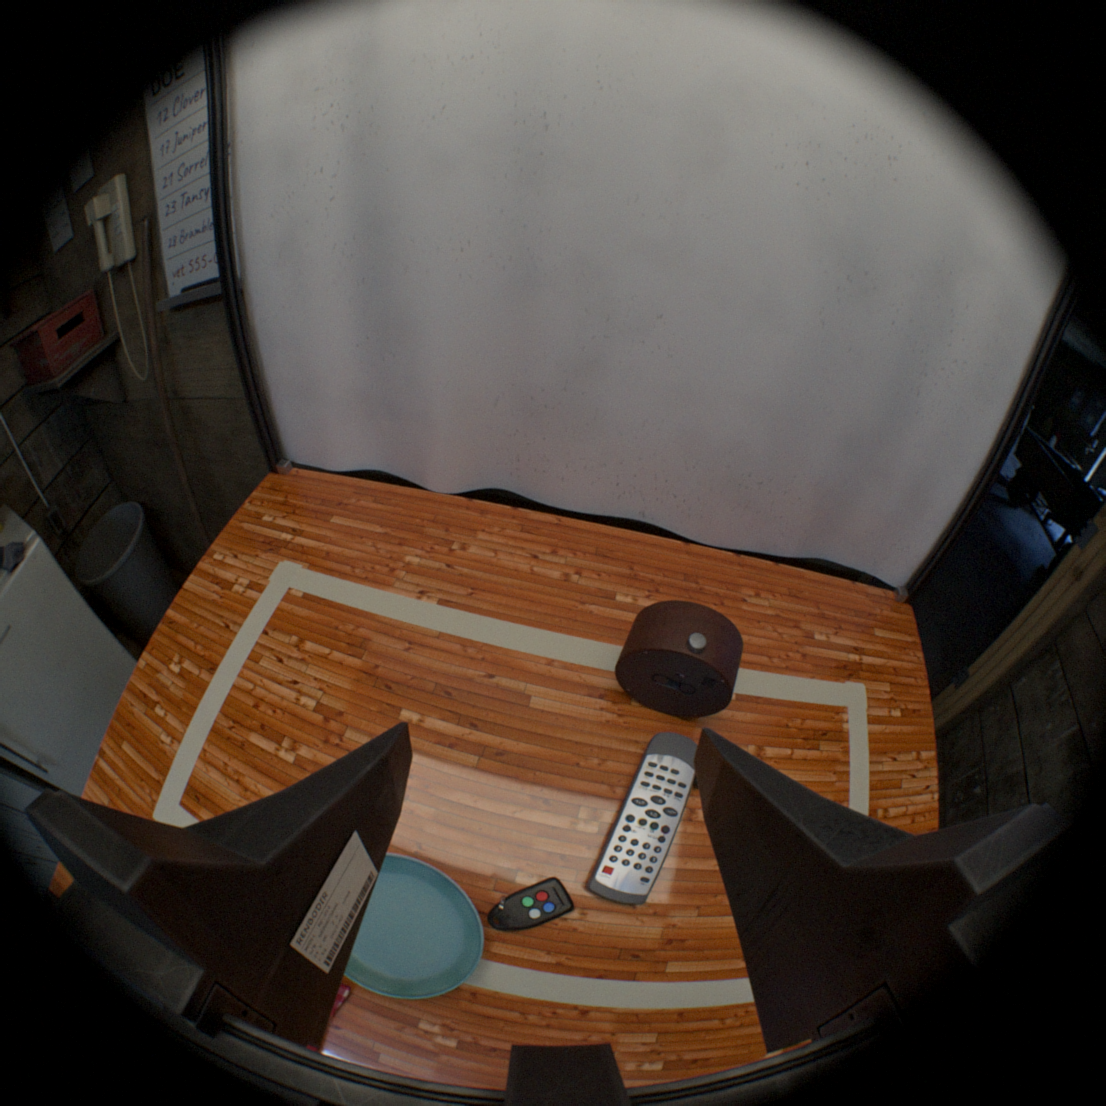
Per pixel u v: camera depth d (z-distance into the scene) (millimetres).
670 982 244
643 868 313
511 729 421
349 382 560
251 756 369
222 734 378
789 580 558
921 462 417
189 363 743
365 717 417
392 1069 161
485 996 237
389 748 84
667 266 375
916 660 467
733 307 376
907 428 401
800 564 771
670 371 457
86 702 721
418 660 465
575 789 383
